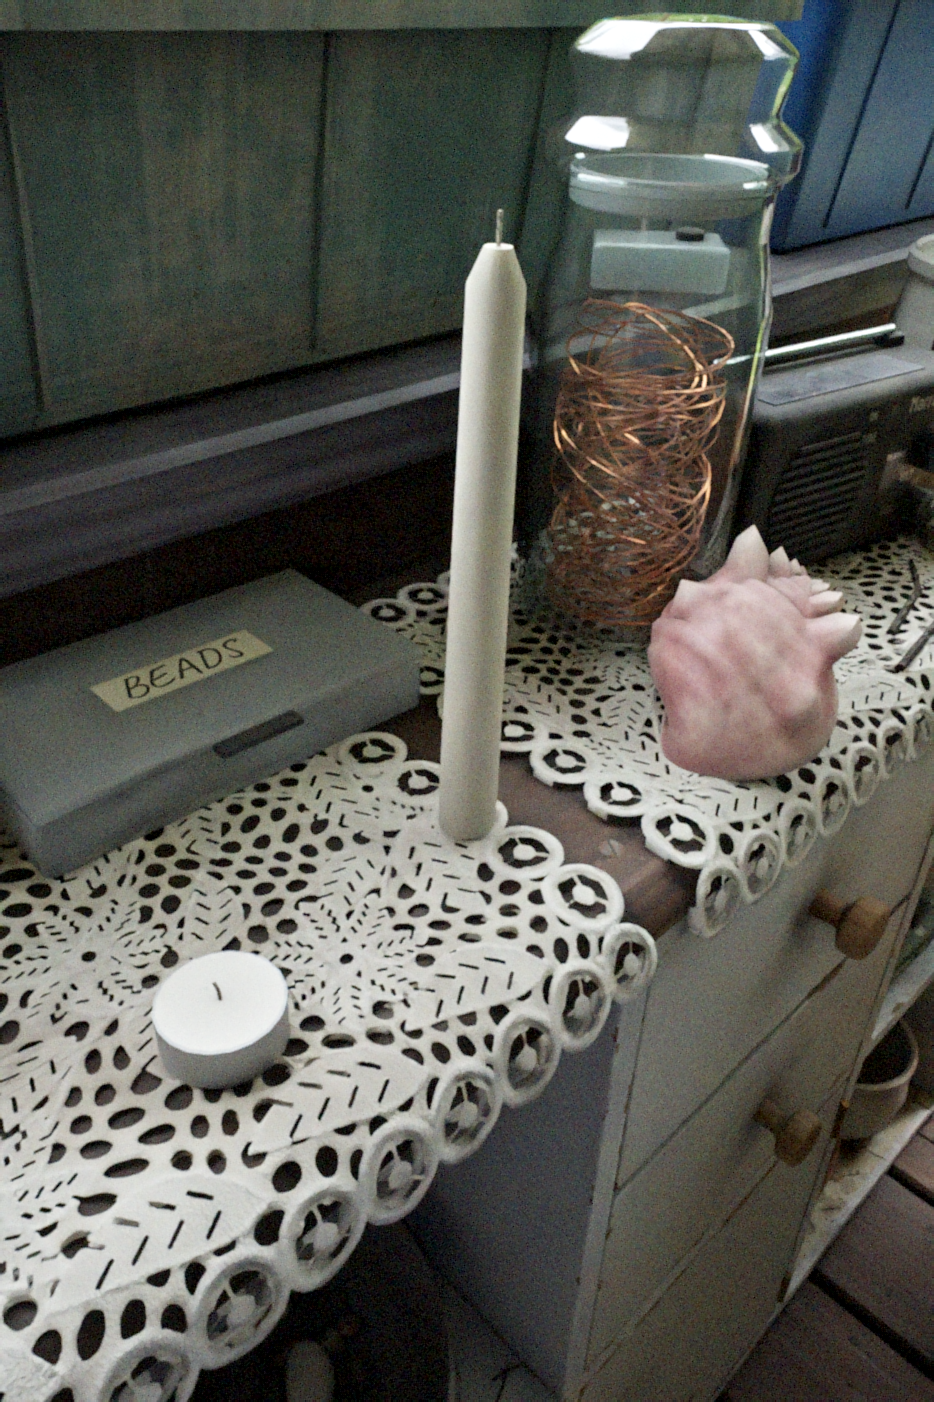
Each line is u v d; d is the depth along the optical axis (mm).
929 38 724
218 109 404
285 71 415
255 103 413
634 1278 568
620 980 388
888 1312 958
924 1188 1058
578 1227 486
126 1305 267
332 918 371
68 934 359
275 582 503
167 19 361
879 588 581
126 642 455
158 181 402
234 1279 282
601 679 498
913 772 554
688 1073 494
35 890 378
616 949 372
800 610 459
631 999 378
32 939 357
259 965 328
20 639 442
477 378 315
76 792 373
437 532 594
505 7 457
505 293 303
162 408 458
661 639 453
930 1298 970
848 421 549
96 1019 331
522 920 368
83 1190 285
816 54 663
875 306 771
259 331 469
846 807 465
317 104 432
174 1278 272
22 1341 255
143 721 408
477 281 304
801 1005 589
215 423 446
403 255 504
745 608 440
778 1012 559
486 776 388
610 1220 500
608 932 373
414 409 496
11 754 389
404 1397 528
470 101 486
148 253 414
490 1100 334
